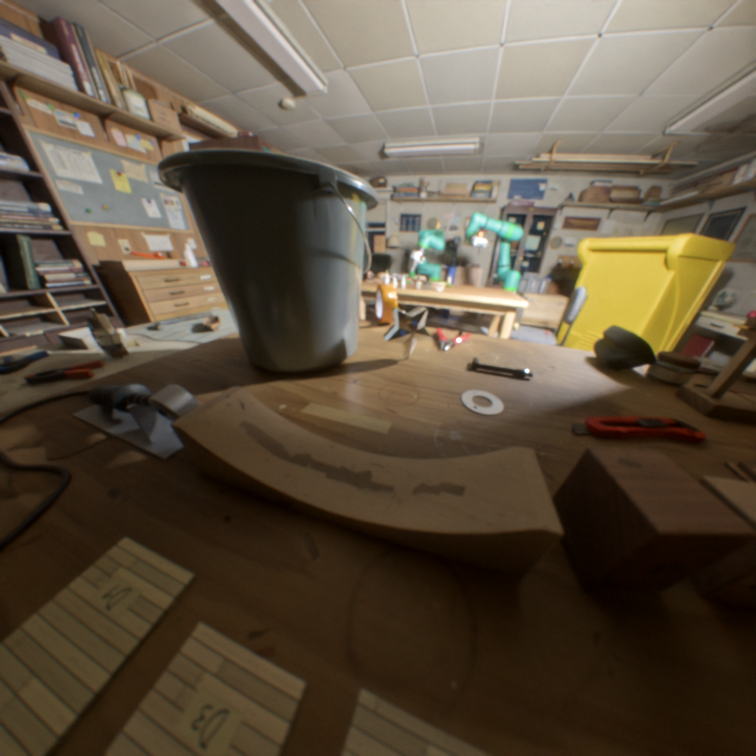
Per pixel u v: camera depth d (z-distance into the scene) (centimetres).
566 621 11.3
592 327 207.7
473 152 258.5
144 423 19.7
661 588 11.9
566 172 308.7
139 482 17.2
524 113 193.4
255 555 13.6
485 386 34.8
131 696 8.3
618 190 306.3
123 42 130.4
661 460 12.7
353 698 8.9
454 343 49.2
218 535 14.4
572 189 324.0
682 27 105.9
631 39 115.9
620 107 170.4
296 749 7.6
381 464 18.7
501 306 155.9
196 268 173.6
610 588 12.2
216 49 139.3
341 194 25.7
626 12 102.7
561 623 11.2
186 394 19.2
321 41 134.5
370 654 10.1
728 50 111.9
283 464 17.4
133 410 18.7
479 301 153.1
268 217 22.8
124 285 143.7
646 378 40.4
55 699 7.7
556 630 11.0
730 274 208.8
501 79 157.6
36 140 120.3
